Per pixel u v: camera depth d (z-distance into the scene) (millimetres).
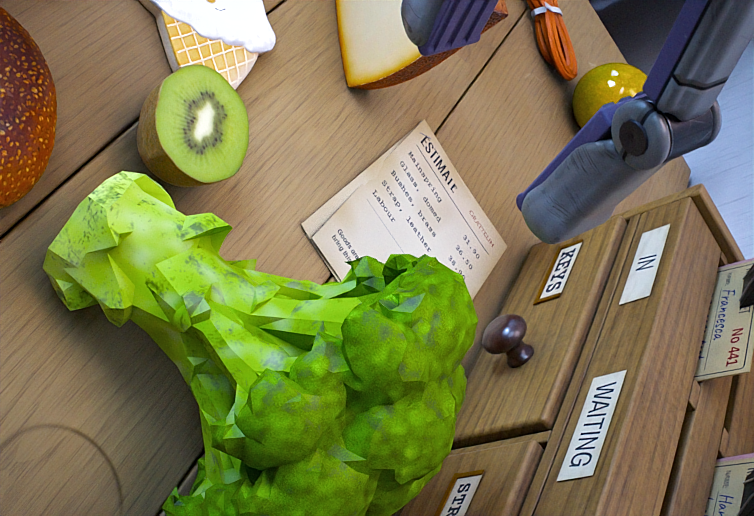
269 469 307
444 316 311
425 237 550
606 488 381
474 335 330
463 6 179
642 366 435
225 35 463
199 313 322
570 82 761
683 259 506
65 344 361
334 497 298
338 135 522
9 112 337
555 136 712
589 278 529
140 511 363
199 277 336
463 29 187
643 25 1462
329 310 335
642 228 549
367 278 371
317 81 522
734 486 453
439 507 434
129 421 372
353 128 533
